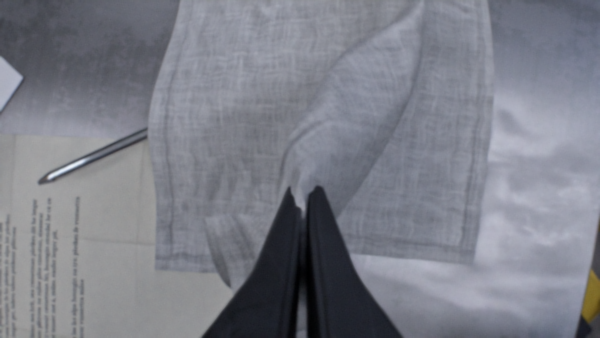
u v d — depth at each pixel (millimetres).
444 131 219
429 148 219
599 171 215
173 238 221
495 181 218
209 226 108
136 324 221
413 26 147
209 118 203
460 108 219
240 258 110
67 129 228
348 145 111
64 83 230
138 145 225
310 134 103
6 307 225
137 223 224
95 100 228
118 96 228
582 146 216
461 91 218
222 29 210
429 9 205
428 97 217
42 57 231
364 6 179
